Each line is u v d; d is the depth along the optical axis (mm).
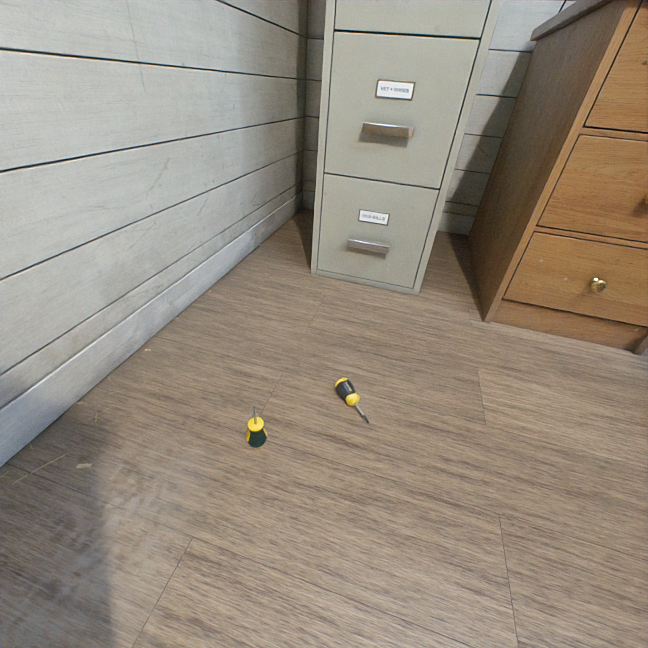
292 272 1158
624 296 838
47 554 449
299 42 1282
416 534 502
